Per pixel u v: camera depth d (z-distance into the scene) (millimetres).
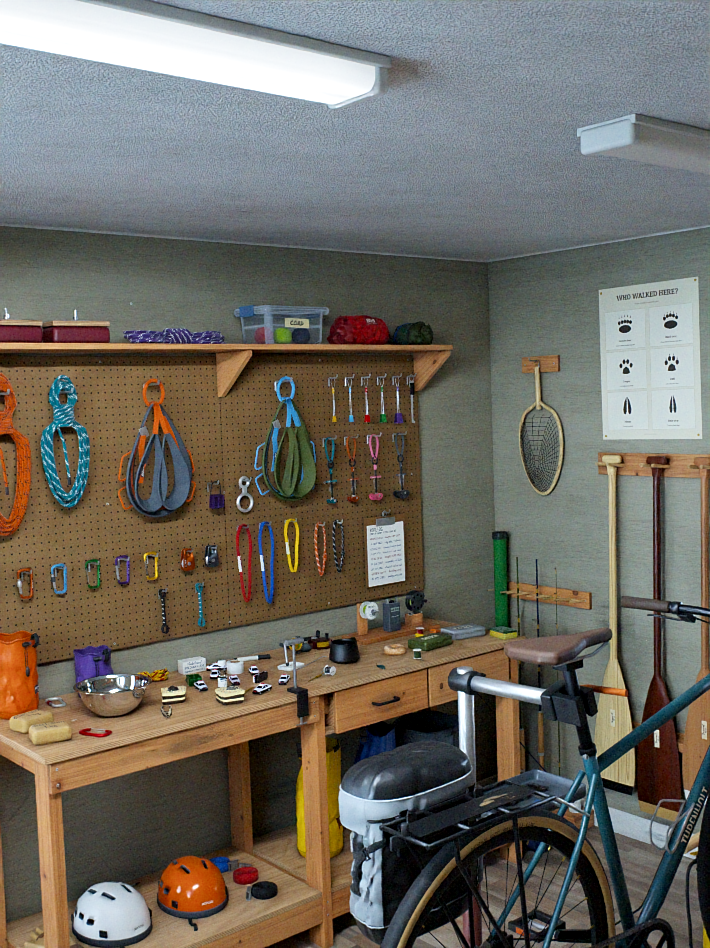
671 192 3353
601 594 4574
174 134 2413
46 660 3601
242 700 3465
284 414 4194
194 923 3482
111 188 2986
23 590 3543
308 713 3570
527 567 4875
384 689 3812
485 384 4939
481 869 2493
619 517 4476
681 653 4297
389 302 4553
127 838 3840
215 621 4020
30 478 3474
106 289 3726
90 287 3688
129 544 3784
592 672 4639
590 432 4558
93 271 3694
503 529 4969
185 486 3807
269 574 4170
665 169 2995
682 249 4166
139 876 3875
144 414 3807
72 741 3135
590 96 2221
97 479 3699
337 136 2484
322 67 1830
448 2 1660
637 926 2345
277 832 4207
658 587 4265
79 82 2002
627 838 4525
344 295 4397
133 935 3374
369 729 4221
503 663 4203
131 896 3432
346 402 4389
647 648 4417
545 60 1968
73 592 3655
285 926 3594
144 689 3382
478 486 4929
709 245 4078
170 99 2135
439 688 3985
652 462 4251
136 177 2854
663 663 4364
